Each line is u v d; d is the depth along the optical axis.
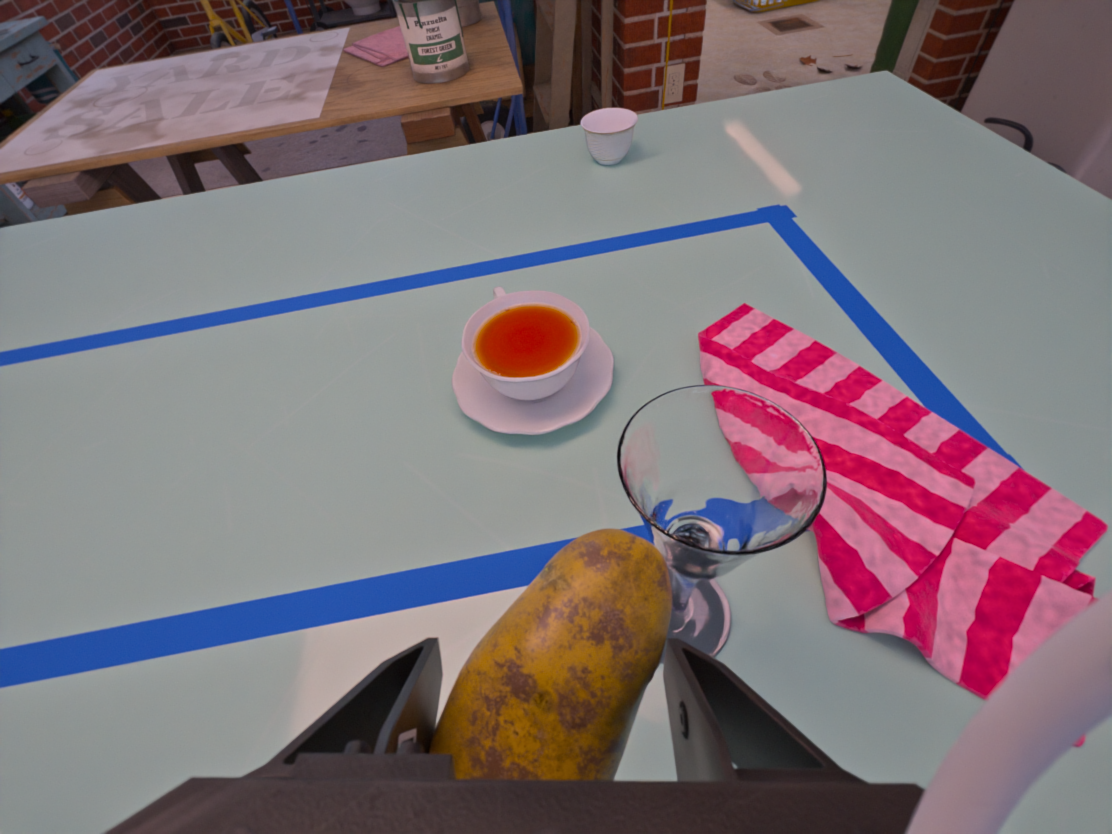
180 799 0.068
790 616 0.314
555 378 0.396
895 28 2.157
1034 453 0.365
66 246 0.712
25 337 0.584
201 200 0.759
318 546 0.377
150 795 0.289
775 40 2.919
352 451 0.430
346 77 1.020
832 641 0.303
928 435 0.379
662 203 0.624
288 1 3.498
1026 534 0.310
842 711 0.280
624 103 1.792
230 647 0.337
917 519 0.325
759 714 0.114
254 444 0.447
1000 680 0.279
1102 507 0.336
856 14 3.051
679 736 0.123
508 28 1.634
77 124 1.008
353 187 0.735
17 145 0.967
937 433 0.379
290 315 0.559
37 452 0.468
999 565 0.297
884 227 0.548
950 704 0.277
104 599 0.368
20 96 2.556
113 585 0.375
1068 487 0.347
